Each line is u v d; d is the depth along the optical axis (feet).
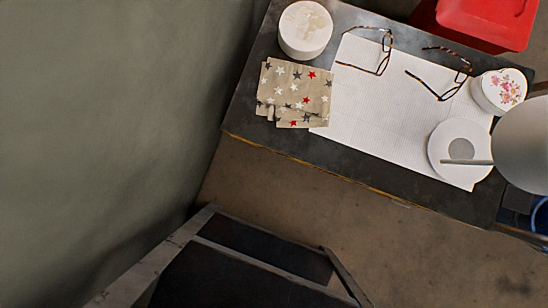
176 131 2.278
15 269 1.071
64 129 1.053
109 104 1.268
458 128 2.581
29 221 1.050
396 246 4.151
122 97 1.349
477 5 3.128
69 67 0.968
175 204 3.134
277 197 4.232
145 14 1.284
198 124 2.847
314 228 4.180
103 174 1.436
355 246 4.151
